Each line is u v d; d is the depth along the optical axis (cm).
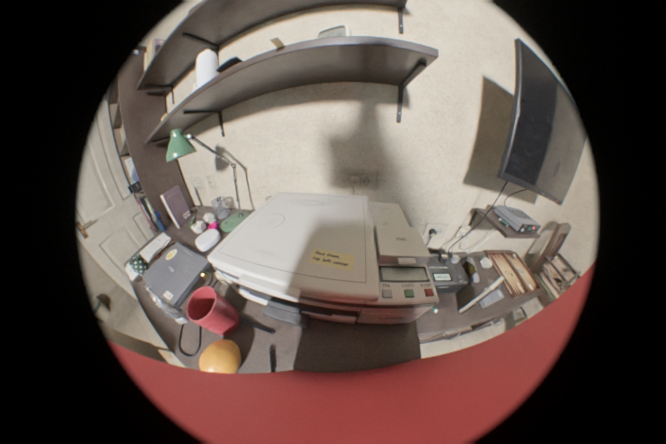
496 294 34.0
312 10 16.2
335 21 19.3
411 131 38.7
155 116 27.2
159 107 27.1
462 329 54.5
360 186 52.1
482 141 33.0
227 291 27.3
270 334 20.8
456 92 26.7
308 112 39.8
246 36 20.5
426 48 11.6
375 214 36.8
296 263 20.2
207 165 55.1
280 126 43.2
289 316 21.6
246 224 28.5
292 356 17.6
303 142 46.1
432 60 13.6
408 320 20.9
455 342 53.9
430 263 48.9
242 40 21.3
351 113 38.7
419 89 30.1
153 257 26.0
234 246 22.2
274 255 21.3
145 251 28.7
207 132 44.6
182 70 20.7
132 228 42.7
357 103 36.6
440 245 64.1
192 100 19.7
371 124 39.9
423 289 17.6
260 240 24.2
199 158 52.9
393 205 41.5
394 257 21.7
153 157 35.0
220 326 16.3
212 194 66.1
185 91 30.1
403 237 25.2
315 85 34.2
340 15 17.6
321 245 23.8
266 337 20.0
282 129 43.8
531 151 14.2
